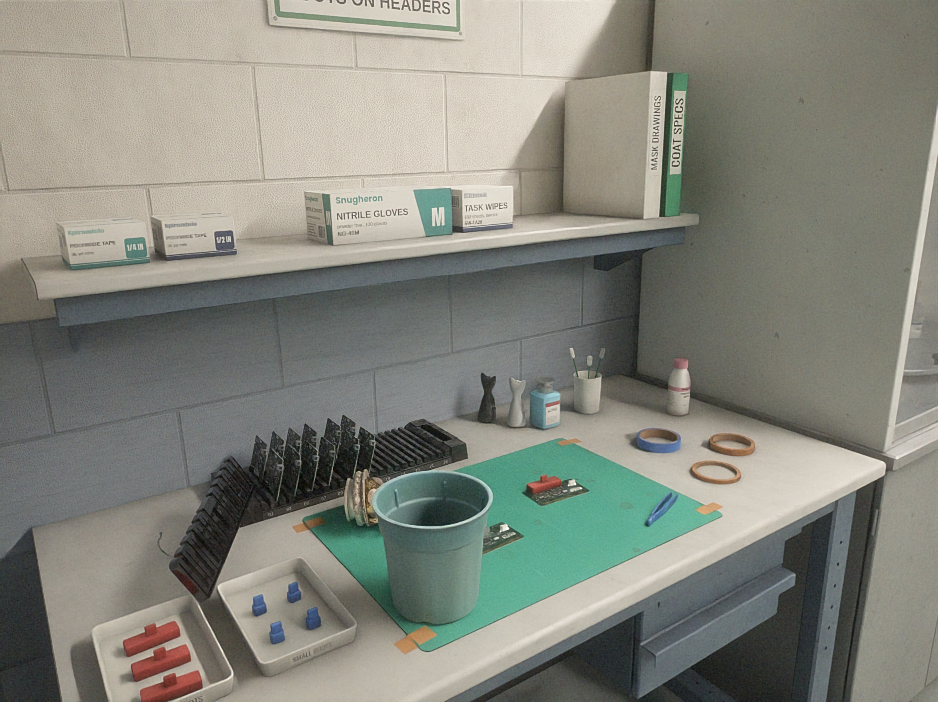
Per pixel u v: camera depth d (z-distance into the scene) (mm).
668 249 1813
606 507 1247
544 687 2010
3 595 1225
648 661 1254
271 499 1244
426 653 899
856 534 1523
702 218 1712
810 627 1493
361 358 1517
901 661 1725
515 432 1587
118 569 1095
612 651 1296
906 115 1305
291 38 1293
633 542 1136
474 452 1487
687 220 1578
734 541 1149
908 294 1356
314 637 927
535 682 2030
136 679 853
